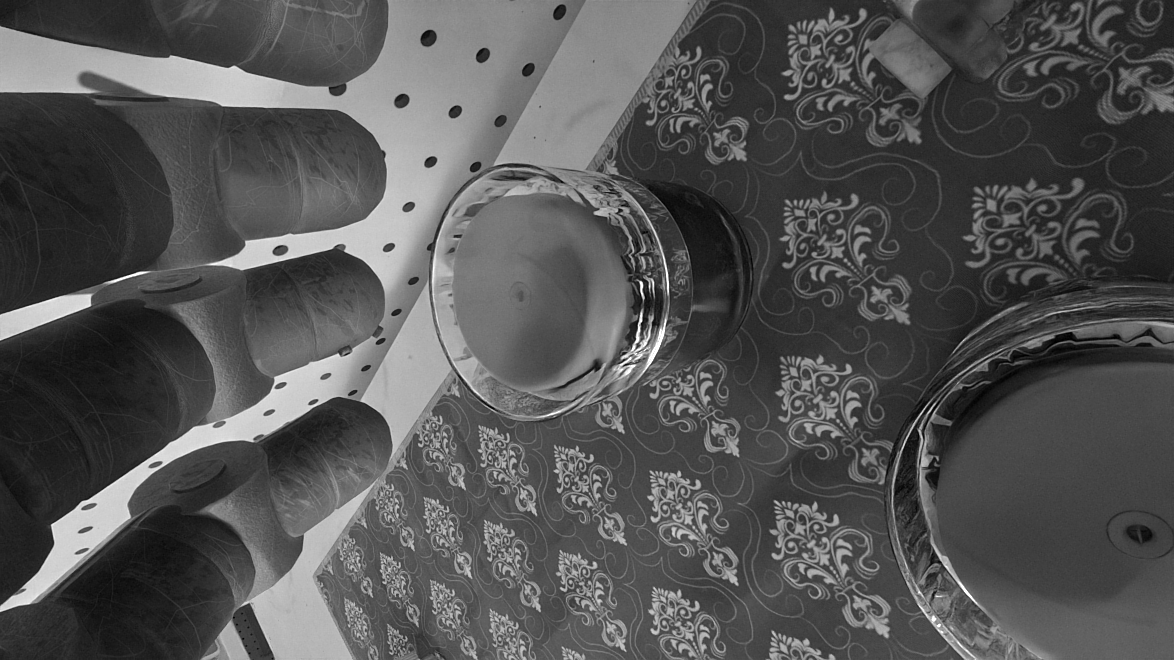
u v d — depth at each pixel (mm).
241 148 78
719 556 205
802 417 180
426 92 221
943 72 121
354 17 62
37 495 67
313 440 106
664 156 195
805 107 166
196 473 97
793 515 186
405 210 266
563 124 219
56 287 62
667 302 137
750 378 188
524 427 256
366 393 331
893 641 173
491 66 230
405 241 283
